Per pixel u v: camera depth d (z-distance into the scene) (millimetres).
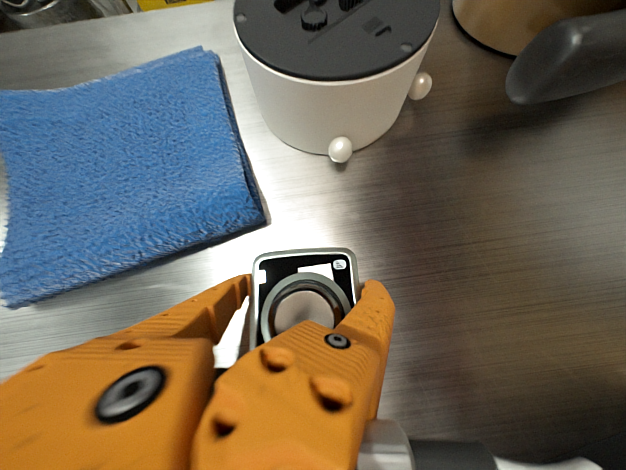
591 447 90
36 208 123
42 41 181
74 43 178
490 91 145
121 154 133
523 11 131
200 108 138
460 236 119
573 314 105
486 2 140
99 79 154
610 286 108
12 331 116
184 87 144
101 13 1149
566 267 112
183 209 108
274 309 83
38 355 112
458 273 113
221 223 111
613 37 94
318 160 136
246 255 121
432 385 100
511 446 93
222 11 181
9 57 177
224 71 162
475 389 99
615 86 141
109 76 154
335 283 98
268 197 131
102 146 135
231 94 155
